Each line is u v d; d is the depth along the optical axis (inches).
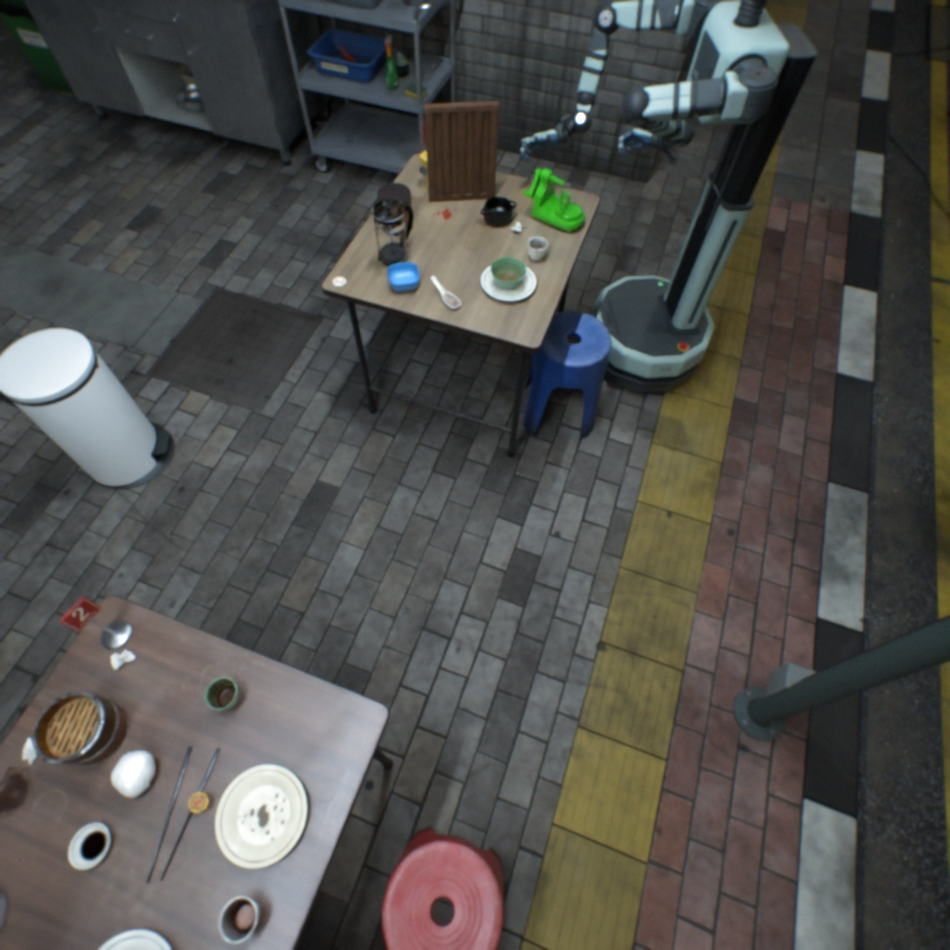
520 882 71.27
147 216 131.05
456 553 92.12
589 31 117.20
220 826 47.79
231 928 44.55
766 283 121.61
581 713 80.82
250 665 54.70
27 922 45.44
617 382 106.14
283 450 101.15
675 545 92.84
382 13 107.77
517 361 111.02
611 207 133.27
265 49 119.16
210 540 92.96
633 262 124.45
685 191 136.27
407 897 55.85
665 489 97.73
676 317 100.13
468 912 55.34
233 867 47.05
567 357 88.35
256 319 116.11
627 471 99.40
